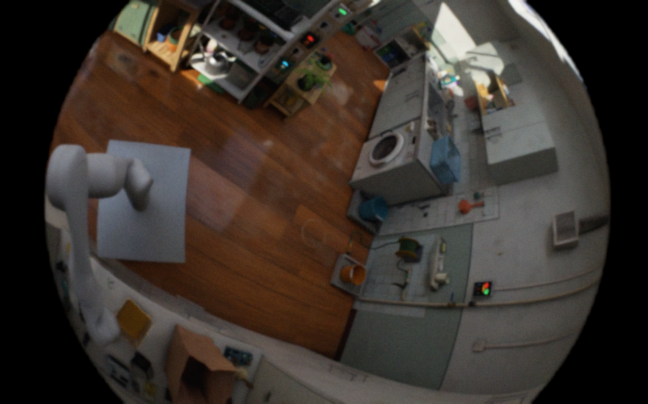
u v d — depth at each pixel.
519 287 1.311
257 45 1.609
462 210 2.028
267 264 1.993
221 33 1.465
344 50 3.228
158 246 0.791
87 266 0.222
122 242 0.690
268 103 2.154
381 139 2.667
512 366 0.986
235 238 1.861
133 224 0.734
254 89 1.974
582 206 1.047
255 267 1.922
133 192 0.518
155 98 1.540
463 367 1.298
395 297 2.166
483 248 1.749
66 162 0.145
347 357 2.123
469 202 2.077
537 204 1.486
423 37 3.174
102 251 0.619
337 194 2.614
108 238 0.648
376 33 3.647
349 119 2.960
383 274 2.435
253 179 2.045
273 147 2.219
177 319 0.781
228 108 1.980
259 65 1.657
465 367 1.285
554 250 1.189
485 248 1.734
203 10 1.527
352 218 2.630
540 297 1.123
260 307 1.875
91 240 0.987
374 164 2.514
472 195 2.086
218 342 0.865
